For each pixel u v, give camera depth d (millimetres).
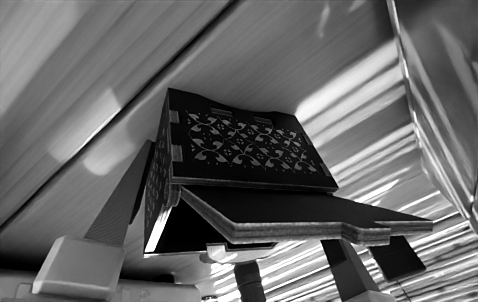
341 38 96
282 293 391
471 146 85
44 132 98
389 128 147
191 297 233
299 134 109
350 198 209
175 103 90
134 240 181
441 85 77
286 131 107
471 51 57
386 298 93
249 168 80
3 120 91
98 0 70
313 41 94
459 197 133
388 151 166
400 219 57
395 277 233
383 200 229
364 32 96
